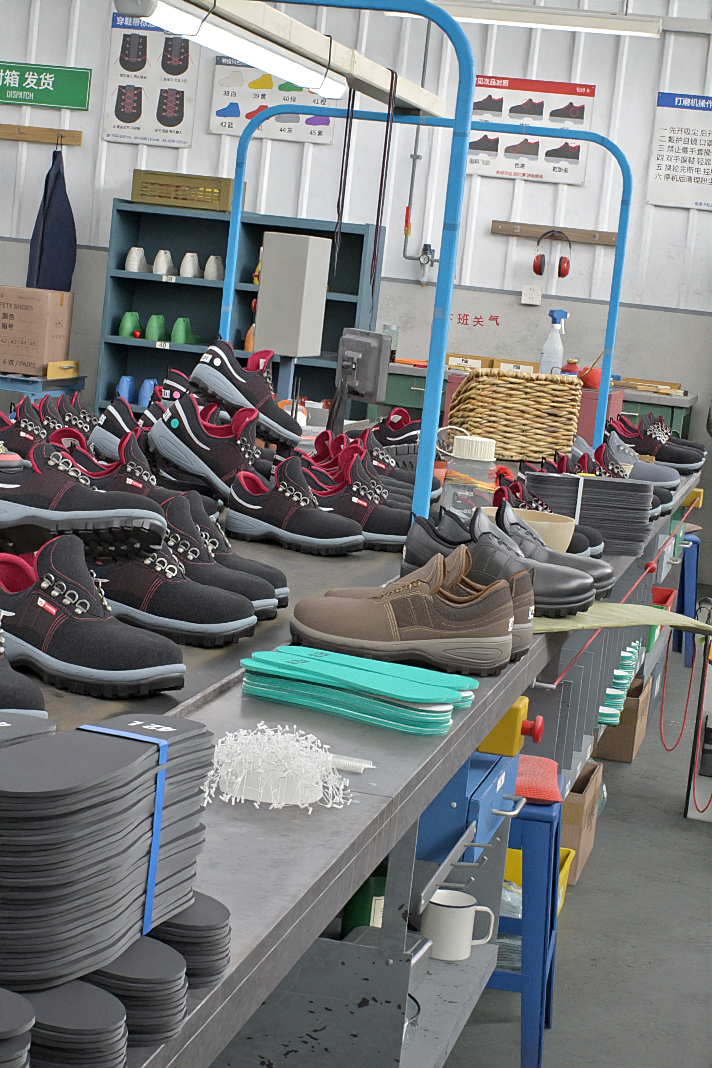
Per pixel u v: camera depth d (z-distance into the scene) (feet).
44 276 33.358
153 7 12.034
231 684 8.613
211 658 9.173
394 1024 8.261
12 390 31.505
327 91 16.385
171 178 32.107
